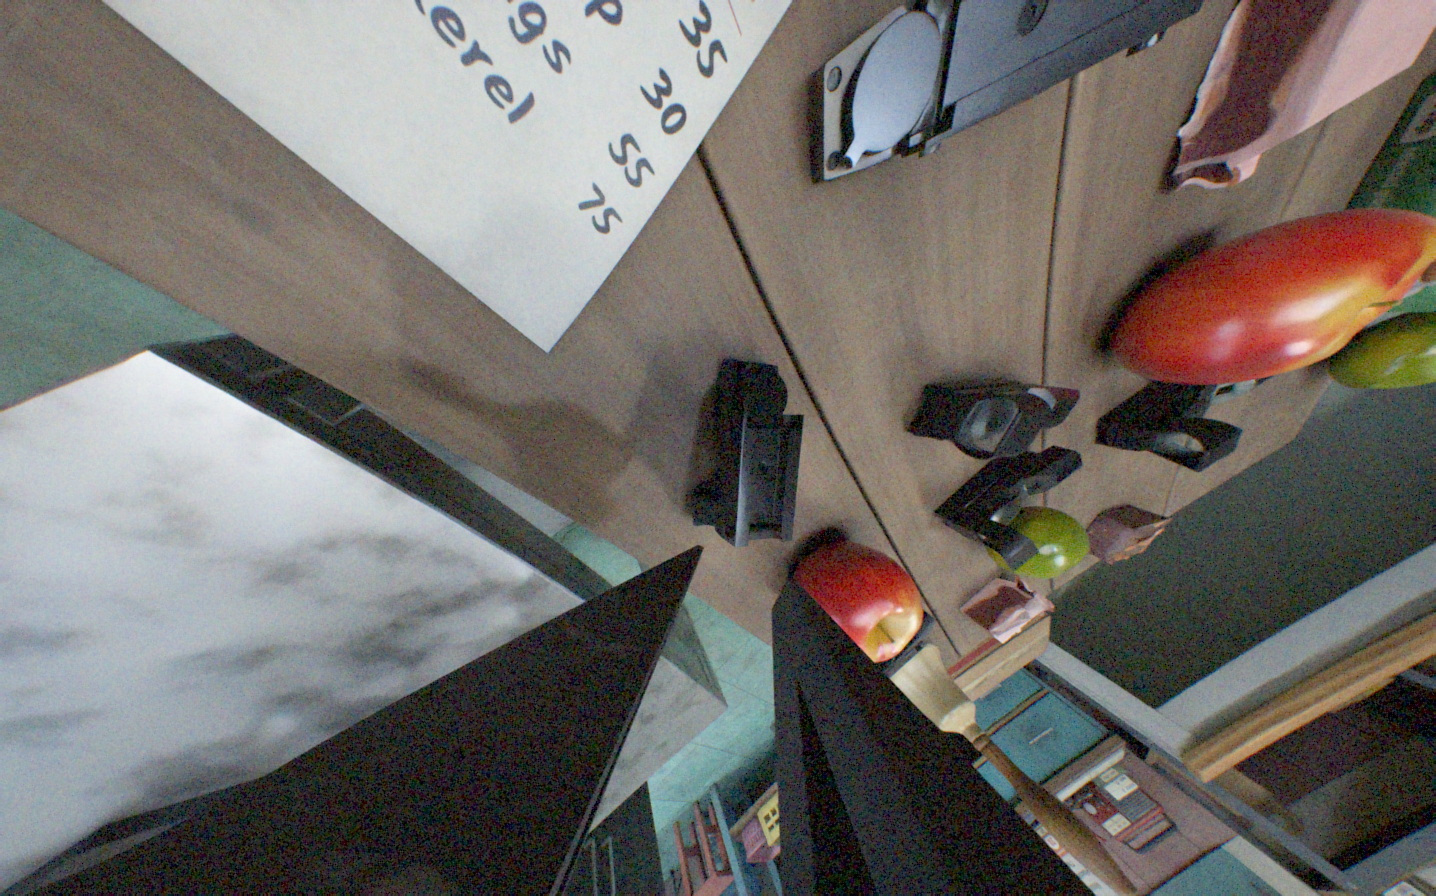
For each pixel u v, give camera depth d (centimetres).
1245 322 20.4
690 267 13.5
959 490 28.6
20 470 14.1
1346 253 19.1
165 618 17.4
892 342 19.1
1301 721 104.3
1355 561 108.8
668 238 12.9
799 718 5.6
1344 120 23.3
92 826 20.6
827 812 5.0
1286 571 113.0
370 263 10.7
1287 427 43.9
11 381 62.3
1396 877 135.7
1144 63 17.2
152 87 8.8
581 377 13.8
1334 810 165.9
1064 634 129.9
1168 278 22.7
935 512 28.9
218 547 16.7
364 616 20.2
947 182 16.1
